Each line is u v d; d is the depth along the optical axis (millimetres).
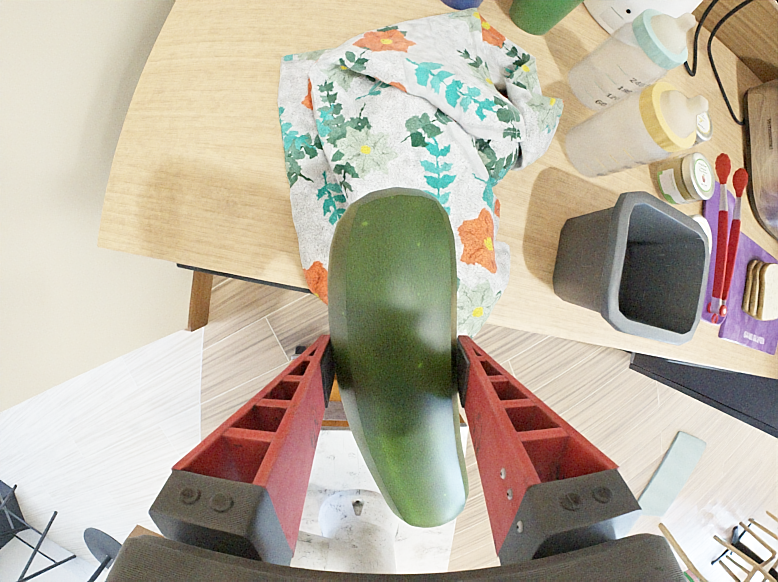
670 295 254
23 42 166
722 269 305
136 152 276
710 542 1411
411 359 107
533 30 274
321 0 267
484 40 280
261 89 279
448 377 115
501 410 81
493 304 279
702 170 249
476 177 258
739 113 308
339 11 271
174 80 269
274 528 56
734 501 1367
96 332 470
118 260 510
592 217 257
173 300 767
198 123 279
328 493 547
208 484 54
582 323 327
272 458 64
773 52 233
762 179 285
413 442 112
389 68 223
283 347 1017
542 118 246
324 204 285
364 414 113
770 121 252
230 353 1009
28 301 295
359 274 106
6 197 225
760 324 345
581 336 329
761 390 450
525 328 323
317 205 282
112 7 264
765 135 266
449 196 267
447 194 267
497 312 319
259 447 71
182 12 255
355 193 269
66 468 1025
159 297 694
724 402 556
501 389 98
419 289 105
